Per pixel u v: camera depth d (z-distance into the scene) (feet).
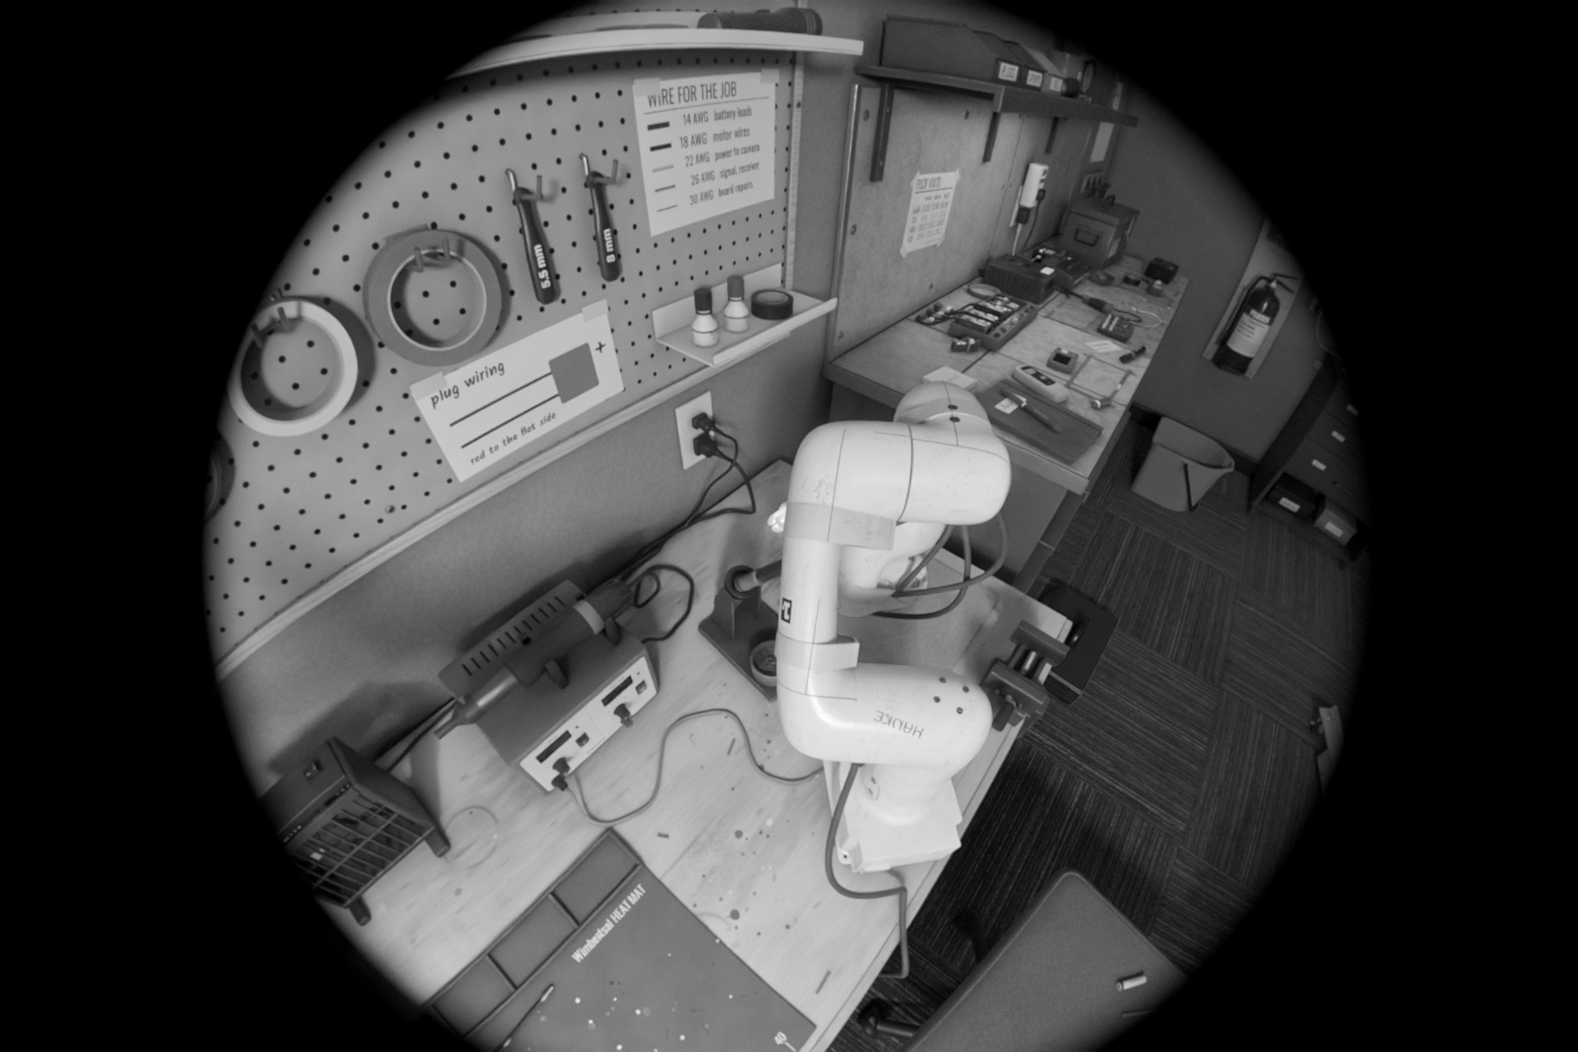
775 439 3.293
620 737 2.085
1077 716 4.837
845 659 1.296
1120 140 6.269
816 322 2.986
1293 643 5.485
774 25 1.375
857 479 1.234
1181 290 4.997
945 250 3.766
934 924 3.634
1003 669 2.020
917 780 1.419
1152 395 8.140
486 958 1.490
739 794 1.960
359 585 1.600
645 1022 1.431
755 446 3.148
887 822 1.686
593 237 1.585
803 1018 1.468
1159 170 6.184
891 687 1.282
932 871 1.796
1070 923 2.411
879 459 1.230
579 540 2.367
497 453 1.721
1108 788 4.358
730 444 2.931
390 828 1.696
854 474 1.231
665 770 2.006
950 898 3.761
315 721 1.660
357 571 1.483
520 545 2.103
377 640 1.751
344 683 1.707
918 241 3.370
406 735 2.064
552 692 1.799
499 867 1.717
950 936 3.577
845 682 1.280
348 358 1.116
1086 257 5.082
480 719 1.710
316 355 1.126
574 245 1.549
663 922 1.640
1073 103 2.444
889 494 1.253
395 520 1.533
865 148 2.444
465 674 1.820
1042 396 3.065
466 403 1.540
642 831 1.847
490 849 1.755
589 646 1.933
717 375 2.546
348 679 1.715
